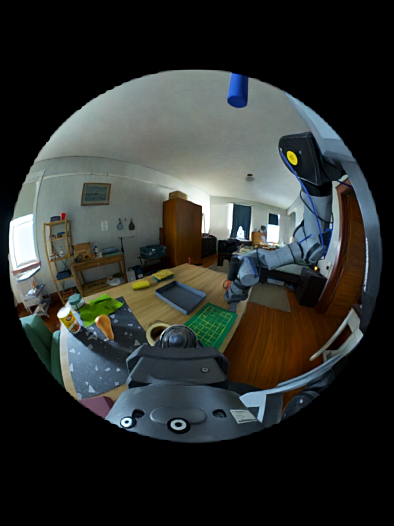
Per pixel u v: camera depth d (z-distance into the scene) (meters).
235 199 4.229
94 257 1.170
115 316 0.331
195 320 0.387
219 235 4.746
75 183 0.688
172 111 0.398
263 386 0.239
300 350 0.395
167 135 0.887
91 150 0.530
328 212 0.087
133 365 0.054
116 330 0.263
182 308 0.458
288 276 1.591
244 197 3.914
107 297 0.436
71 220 0.874
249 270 0.287
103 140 0.488
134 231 2.070
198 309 0.460
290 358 0.380
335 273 0.546
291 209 3.146
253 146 0.959
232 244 2.880
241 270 0.316
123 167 1.361
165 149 1.265
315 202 0.101
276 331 0.793
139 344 0.238
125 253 1.985
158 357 0.066
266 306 1.287
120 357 0.163
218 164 1.816
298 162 0.070
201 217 2.904
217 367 0.055
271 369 0.372
